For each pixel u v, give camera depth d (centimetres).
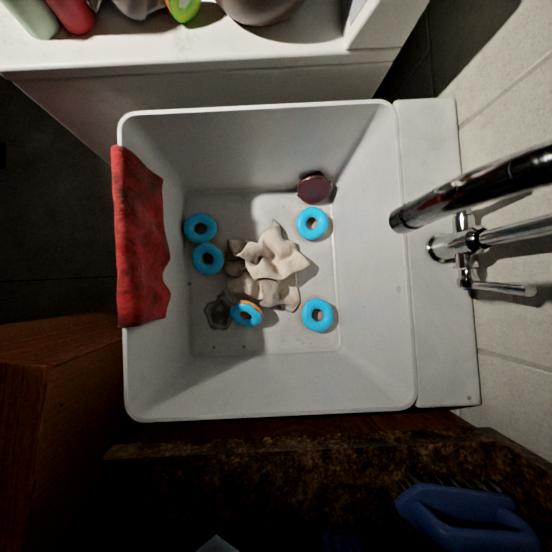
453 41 44.6
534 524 32.9
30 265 130.6
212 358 71.0
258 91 46.8
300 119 47.0
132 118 44.6
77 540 61.3
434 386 41.8
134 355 44.4
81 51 39.9
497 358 39.3
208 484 37.1
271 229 70.0
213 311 73.4
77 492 59.7
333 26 39.9
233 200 74.8
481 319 41.6
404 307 43.3
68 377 53.5
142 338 47.4
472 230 35.0
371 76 44.7
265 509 36.9
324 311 70.2
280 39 39.8
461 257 37.1
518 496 34.8
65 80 42.5
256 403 44.9
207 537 36.7
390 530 36.7
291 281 73.1
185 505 36.9
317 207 74.6
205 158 58.0
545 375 32.7
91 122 53.0
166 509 36.9
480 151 40.3
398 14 34.6
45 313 129.5
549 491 30.9
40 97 45.8
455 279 42.6
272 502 36.9
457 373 41.9
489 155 38.8
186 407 44.7
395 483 37.0
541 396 33.3
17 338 64.6
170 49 39.8
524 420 35.6
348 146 56.1
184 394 49.8
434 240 41.9
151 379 50.1
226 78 43.6
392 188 45.1
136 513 36.9
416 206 18.7
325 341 72.9
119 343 72.8
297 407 42.9
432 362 42.0
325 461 37.1
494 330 39.4
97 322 96.3
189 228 70.9
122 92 45.5
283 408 42.8
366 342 57.5
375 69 43.2
